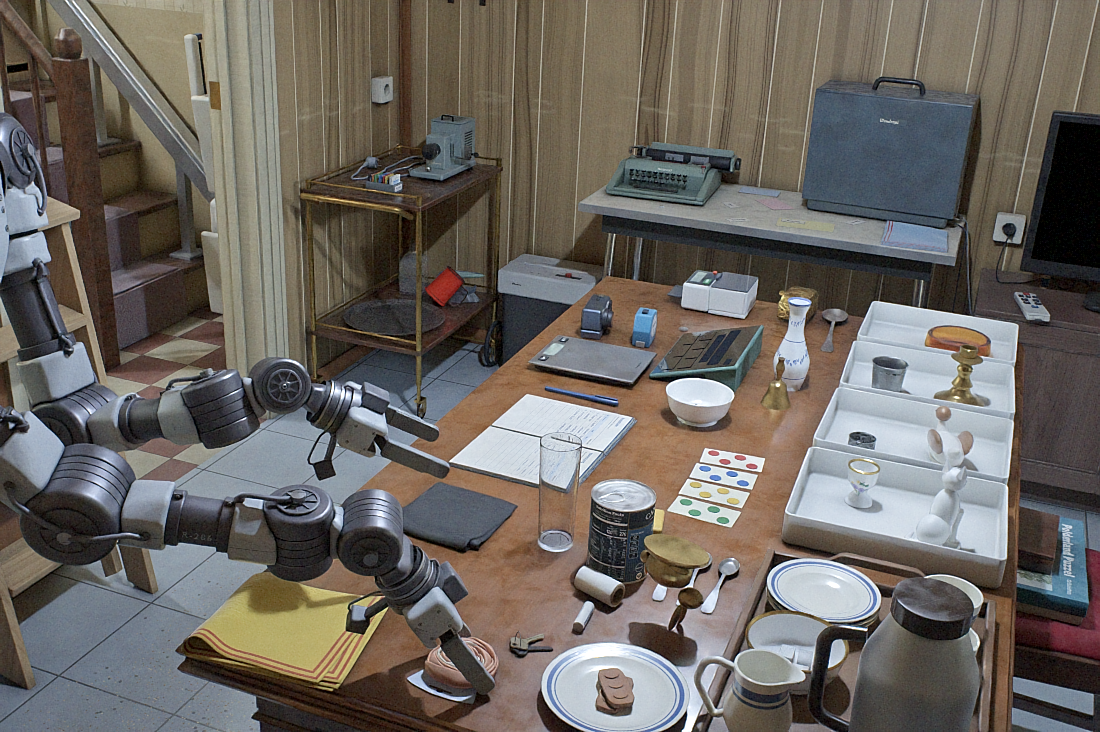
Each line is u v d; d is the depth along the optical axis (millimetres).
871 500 1776
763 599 1521
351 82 3835
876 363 2165
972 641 1367
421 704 1310
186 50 4197
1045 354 3245
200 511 1202
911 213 3419
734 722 1227
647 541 1445
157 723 2391
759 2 3605
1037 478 3366
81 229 3824
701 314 2545
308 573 1226
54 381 1455
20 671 2456
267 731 1487
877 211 3464
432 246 4344
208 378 1401
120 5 4492
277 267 3591
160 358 4149
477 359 4267
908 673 1112
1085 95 3358
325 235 3856
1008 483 1869
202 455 3482
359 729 1334
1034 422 3322
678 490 1800
